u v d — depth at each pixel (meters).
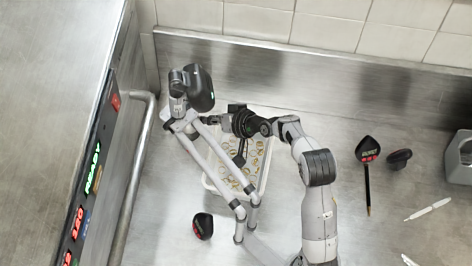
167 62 1.565
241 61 1.513
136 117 1.500
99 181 1.180
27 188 1.046
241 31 1.446
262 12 1.375
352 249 1.508
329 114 1.667
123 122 1.367
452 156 1.550
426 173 1.603
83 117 1.109
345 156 1.619
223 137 1.633
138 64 1.435
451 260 1.502
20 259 0.992
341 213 1.548
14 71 1.147
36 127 1.097
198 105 1.187
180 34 1.458
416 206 1.562
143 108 1.572
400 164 1.587
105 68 1.158
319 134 1.645
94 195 1.170
